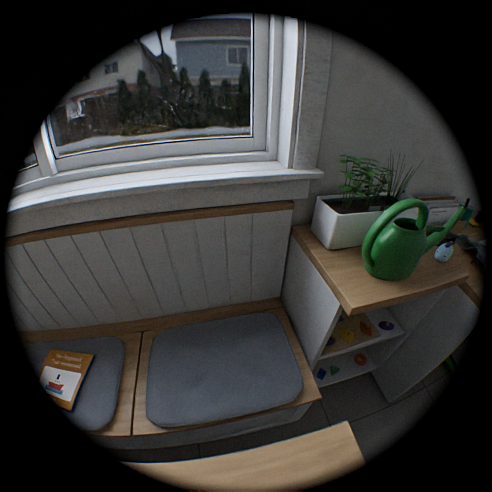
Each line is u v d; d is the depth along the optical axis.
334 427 0.318
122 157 0.621
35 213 0.508
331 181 0.665
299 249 0.702
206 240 0.674
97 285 0.690
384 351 0.922
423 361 0.737
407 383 0.818
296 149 0.571
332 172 0.646
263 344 0.718
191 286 0.784
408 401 0.924
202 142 0.648
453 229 0.761
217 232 0.664
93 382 0.596
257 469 0.274
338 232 0.585
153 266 0.692
